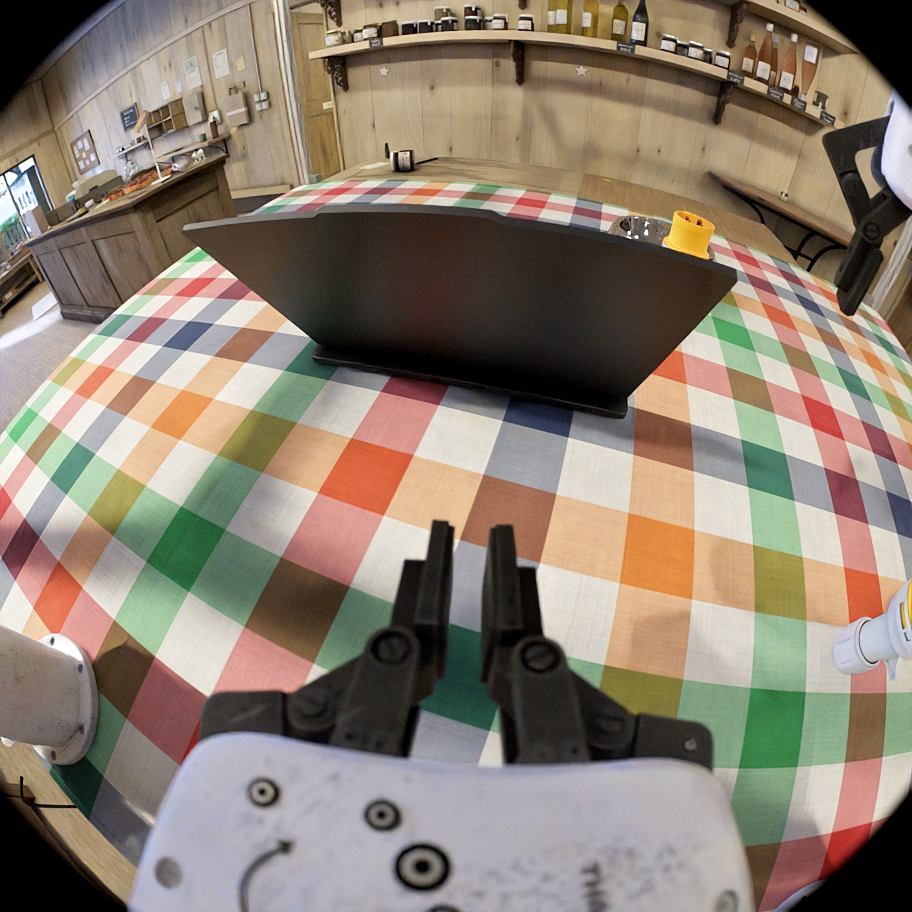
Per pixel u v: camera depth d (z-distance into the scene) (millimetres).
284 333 478
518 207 760
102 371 462
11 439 382
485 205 765
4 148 2014
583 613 265
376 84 1664
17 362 2167
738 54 918
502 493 329
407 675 73
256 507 322
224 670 235
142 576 275
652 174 1636
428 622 83
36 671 156
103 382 444
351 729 61
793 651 225
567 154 1731
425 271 229
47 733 143
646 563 286
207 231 207
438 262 216
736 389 409
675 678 229
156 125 2676
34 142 2469
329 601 273
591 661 243
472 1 1153
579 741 60
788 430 369
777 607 250
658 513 313
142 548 291
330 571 288
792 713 193
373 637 81
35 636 219
